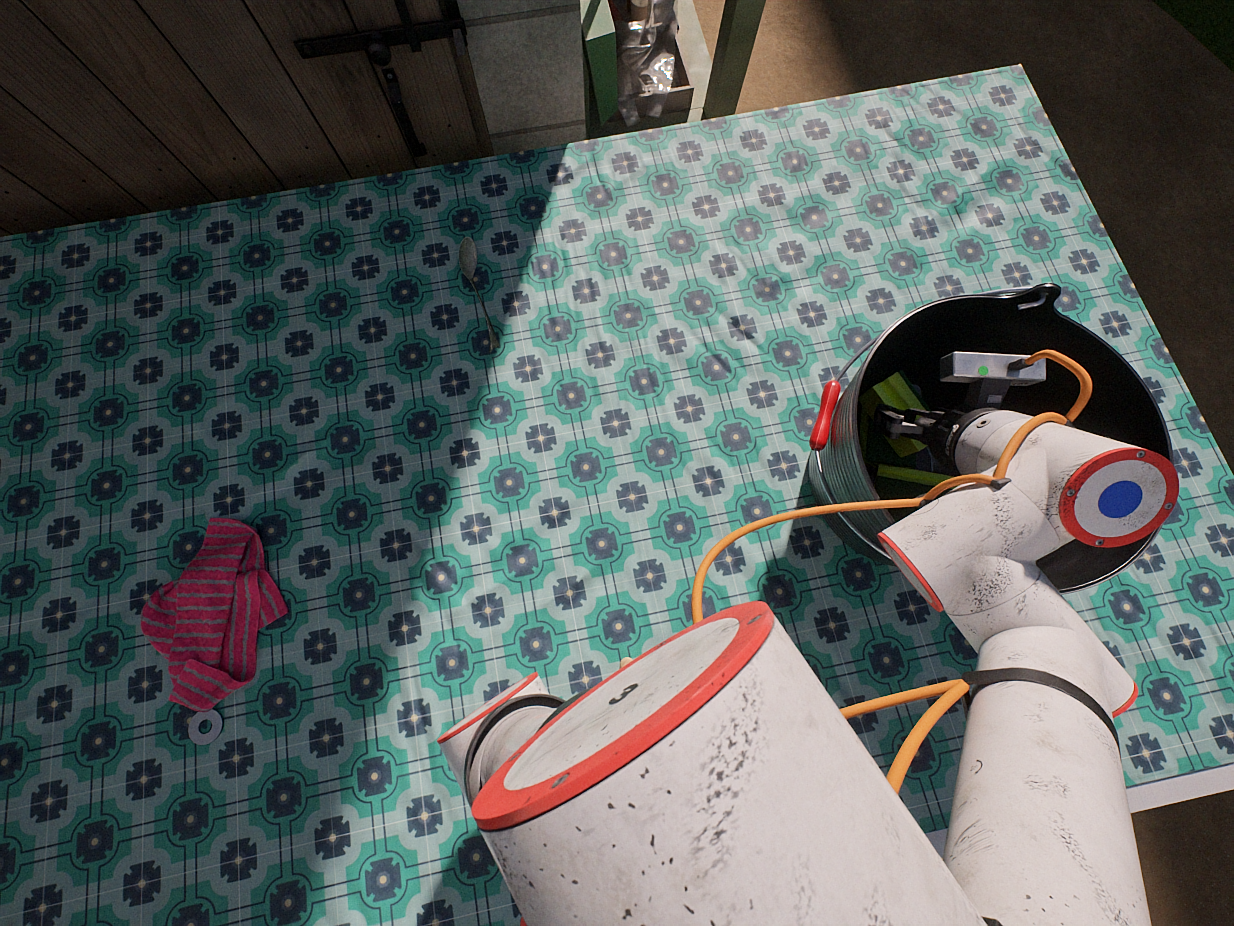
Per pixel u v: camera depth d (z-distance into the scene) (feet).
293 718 2.263
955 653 2.326
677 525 2.467
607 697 0.628
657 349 2.690
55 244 2.844
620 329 2.719
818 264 2.812
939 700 1.136
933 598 1.402
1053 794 0.862
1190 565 2.420
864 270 2.803
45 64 2.374
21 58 2.336
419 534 2.457
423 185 2.939
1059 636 1.276
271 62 2.536
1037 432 1.453
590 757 0.434
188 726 2.256
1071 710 1.046
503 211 2.896
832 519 2.316
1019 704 1.070
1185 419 2.594
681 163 2.974
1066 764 0.920
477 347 2.694
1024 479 1.364
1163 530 2.460
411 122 2.968
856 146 3.001
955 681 1.230
